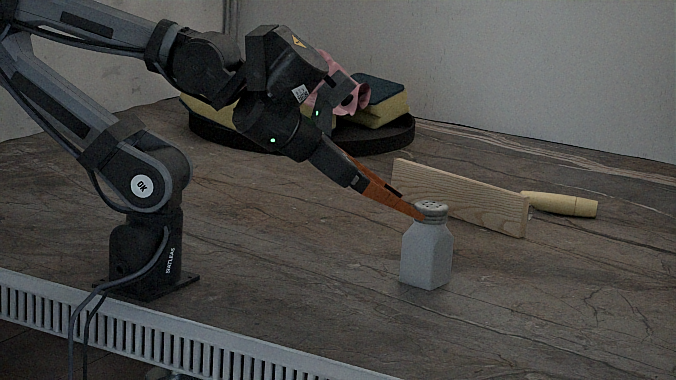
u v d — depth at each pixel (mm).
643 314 1577
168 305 1511
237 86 1476
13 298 1553
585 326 1529
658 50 2244
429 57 2445
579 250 1792
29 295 1540
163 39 1480
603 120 2313
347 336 1457
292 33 1488
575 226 1894
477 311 1553
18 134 2165
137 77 2419
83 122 1526
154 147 1562
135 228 1516
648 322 1553
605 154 2302
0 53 1520
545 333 1501
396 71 2487
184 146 2180
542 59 2344
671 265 1756
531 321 1534
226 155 2142
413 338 1463
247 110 1483
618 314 1572
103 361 3431
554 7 2314
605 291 1645
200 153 2144
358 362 1392
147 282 1535
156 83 2460
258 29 1483
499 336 1484
